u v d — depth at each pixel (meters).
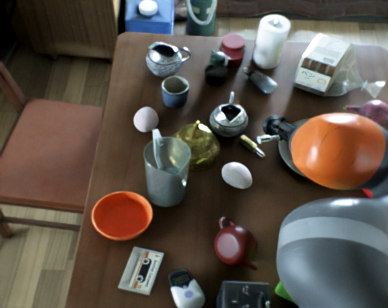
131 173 1.254
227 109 1.344
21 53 2.376
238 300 0.957
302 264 0.633
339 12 2.609
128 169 1.260
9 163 1.558
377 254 0.631
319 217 0.659
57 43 2.225
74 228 1.708
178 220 1.189
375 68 1.493
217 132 1.307
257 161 1.293
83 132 1.636
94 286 1.094
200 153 1.230
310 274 0.625
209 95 1.407
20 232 1.885
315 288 0.621
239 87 1.429
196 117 1.362
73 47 2.243
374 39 2.544
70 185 1.526
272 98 1.412
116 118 1.347
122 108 1.366
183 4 2.591
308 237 0.645
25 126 1.638
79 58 2.380
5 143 1.650
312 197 1.242
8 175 1.535
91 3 2.016
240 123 1.279
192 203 1.216
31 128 1.634
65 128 1.641
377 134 0.759
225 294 0.962
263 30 1.356
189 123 1.350
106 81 2.311
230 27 2.548
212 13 2.237
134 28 2.130
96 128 1.648
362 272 0.611
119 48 1.489
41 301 1.752
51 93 2.255
